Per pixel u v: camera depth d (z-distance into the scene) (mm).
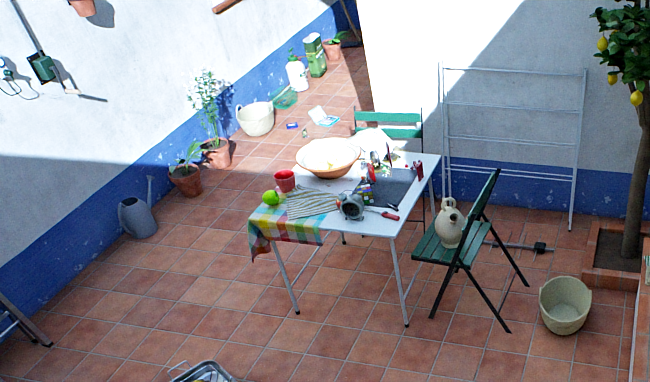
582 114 3649
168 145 4554
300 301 3676
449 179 4161
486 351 3330
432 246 3297
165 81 4436
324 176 3274
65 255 3825
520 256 3924
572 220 4193
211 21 4819
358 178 3320
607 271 3619
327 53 6366
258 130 5167
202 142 4441
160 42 4338
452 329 3462
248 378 3244
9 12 3279
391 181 3279
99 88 3897
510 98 3775
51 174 3654
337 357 3334
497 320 3503
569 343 3354
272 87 5757
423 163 3414
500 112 3856
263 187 4631
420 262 3587
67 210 3795
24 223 3530
